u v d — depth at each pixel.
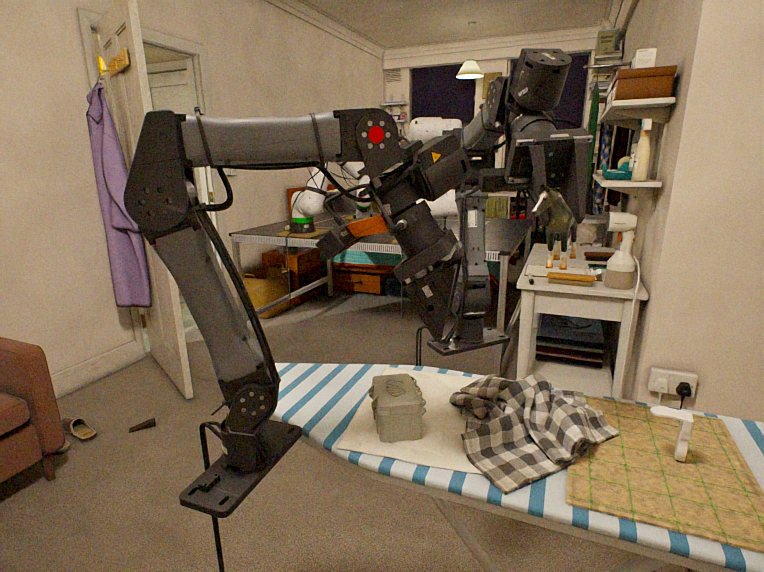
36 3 2.260
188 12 3.126
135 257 2.610
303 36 4.430
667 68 1.569
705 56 1.415
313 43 4.605
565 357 2.310
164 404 2.451
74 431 2.178
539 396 0.703
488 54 5.688
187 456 2.016
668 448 0.643
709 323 1.603
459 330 1.003
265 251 4.195
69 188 2.496
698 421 0.706
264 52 3.911
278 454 0.632
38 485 1.847
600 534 0.523
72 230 2.533
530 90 0.609
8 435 1.679
